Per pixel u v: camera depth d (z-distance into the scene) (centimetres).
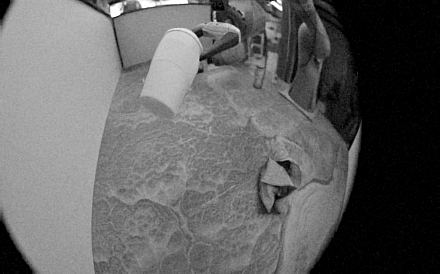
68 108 25.8
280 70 203.2
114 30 104.6
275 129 34.8
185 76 17.2
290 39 144.6
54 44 18.2
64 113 23.6
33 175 9.1
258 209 19.2
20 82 7.7
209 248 16.4
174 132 42.9
